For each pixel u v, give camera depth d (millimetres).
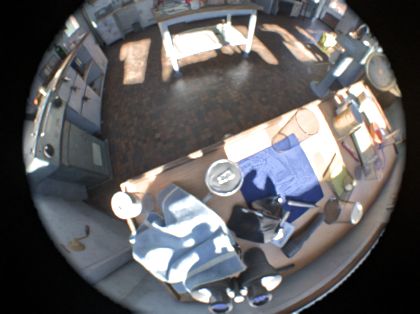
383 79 403
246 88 1567
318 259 235
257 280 147
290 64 1787
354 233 227
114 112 1478
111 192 1139
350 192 308
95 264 228
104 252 340
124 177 1203
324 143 379
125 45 2117
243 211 293
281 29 2320
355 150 367
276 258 263
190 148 1313
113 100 1550
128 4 1506
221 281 161
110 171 1207
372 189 301
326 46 2270
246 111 1453
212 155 369
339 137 387
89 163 914
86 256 239
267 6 2495
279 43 2023
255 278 151
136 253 220
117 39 2143
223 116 1431
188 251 202
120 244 479
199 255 194
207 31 1620
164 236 234
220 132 1368
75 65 990
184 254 199
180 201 243
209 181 241
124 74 1731
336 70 1121
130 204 218
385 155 350
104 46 2280
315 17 3517
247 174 349
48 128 433
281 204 306
